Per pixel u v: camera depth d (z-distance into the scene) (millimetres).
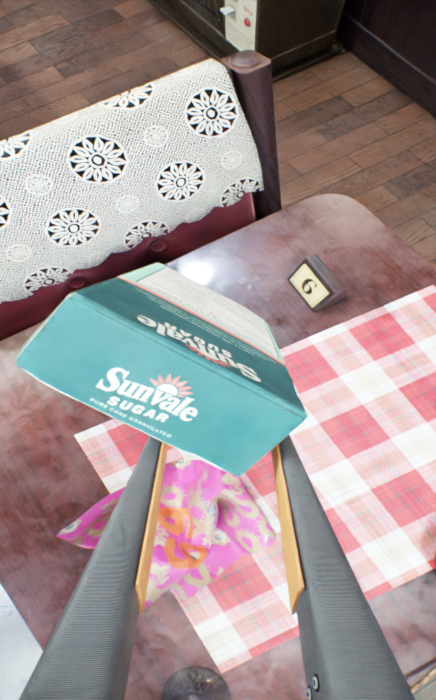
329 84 1428
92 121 419
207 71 433
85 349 150
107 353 150
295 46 1359
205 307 235
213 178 504
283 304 538
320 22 1322
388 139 1362
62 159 435
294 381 509
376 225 567
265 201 620
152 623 443
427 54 1263
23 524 472
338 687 98
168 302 204
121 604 114
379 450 486
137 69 1460
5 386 516
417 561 453
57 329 149
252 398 155
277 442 161
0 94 1440
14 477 486
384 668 102
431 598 445
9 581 456
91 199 461
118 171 454
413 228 1272
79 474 486
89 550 463
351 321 529
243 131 513
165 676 430
